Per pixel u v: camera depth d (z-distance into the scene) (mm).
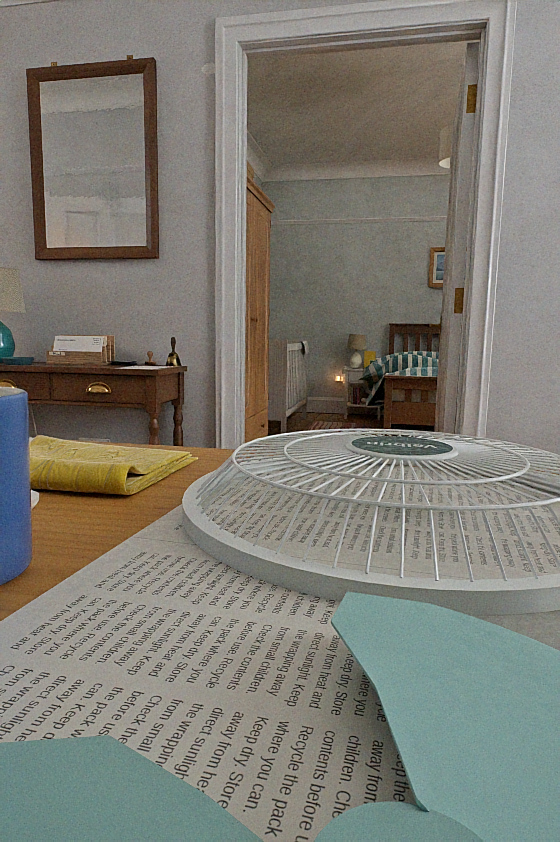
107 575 293
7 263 2464
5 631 237
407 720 157
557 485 333
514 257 2045
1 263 2470
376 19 2013
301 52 2186
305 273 6706
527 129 1977
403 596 259
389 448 392
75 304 2426
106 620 247
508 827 135
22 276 2458
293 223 6643
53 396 2168
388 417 4691
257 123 5226
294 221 6625
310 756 169
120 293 2376
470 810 136
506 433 2139
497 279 2067
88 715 186
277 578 284
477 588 258
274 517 392
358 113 4956
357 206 6476
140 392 2087
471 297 2086
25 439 288
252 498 437
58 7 2255
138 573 296
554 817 141
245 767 164
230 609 259
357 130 5363
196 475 509
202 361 2346
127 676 207
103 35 2234
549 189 1990
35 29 2287
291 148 5905
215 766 164
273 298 6828
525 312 2064
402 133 5423
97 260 2376
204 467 541
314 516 395
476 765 149
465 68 2114
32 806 140
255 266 4183
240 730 180
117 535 354
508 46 1935
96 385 2100
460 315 2233
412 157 6135
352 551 332
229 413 2340
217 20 2118
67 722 182
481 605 257
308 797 154
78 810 140
